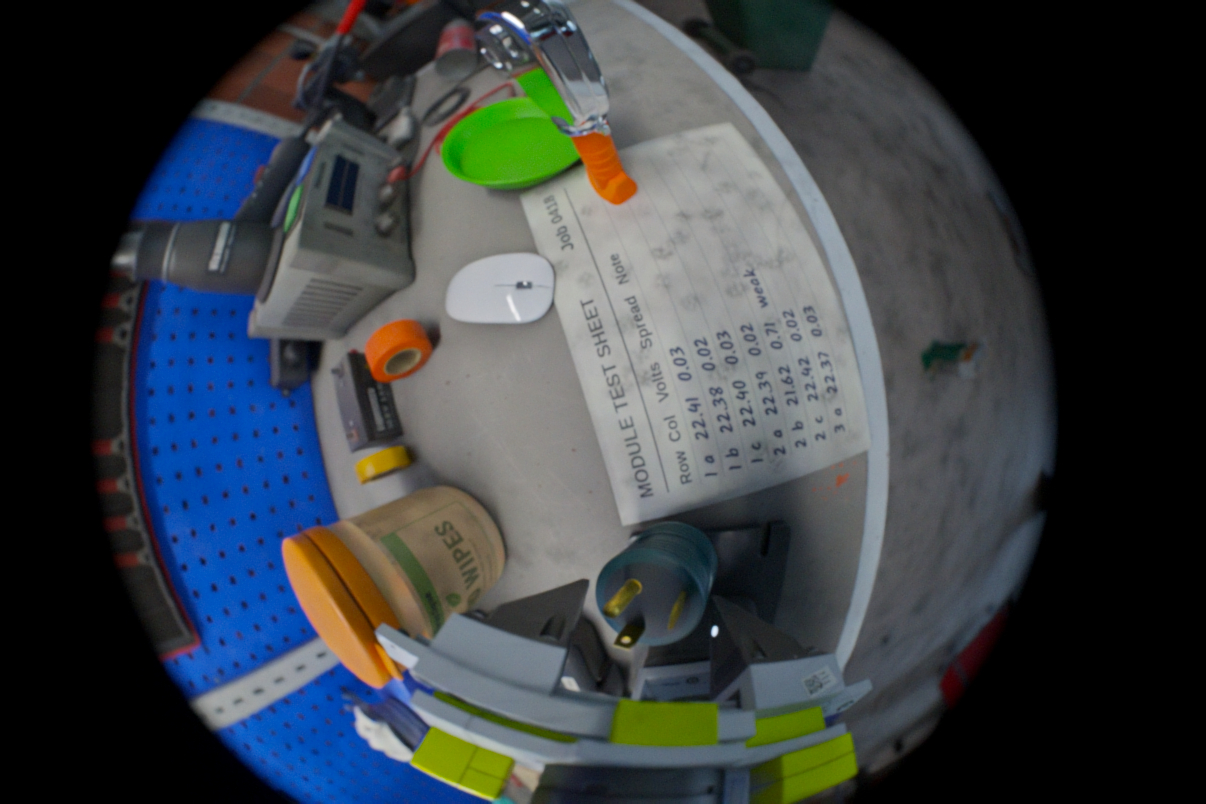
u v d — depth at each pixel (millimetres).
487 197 245
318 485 367
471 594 211
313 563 119
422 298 279
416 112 280
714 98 159
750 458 193
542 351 239
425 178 272
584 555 242
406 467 303
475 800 258
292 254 147
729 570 192
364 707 200
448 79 257
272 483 288
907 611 634
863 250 711
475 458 270
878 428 152
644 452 218
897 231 607
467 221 254
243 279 142
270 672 144
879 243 668
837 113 557
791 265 168
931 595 561
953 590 463
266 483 304
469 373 264
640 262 206
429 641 86
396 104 284
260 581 214
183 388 155
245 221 123
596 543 238
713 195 180
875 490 154
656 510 217
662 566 130
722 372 195
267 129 172
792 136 718
